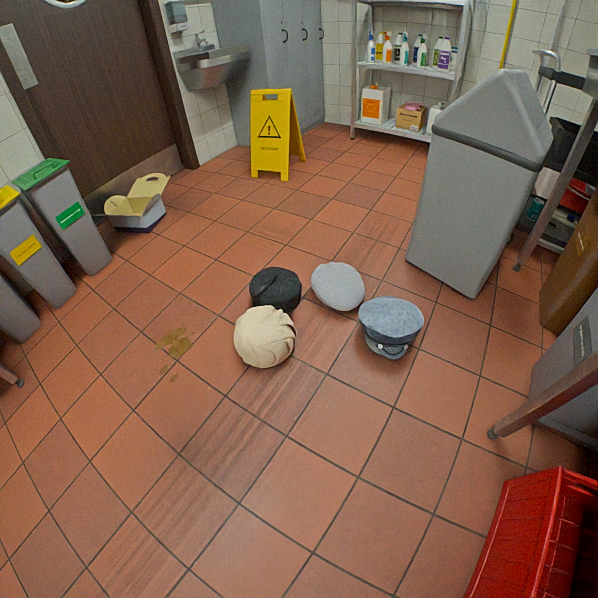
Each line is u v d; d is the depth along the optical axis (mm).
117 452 793
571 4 931
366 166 1924
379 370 933
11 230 909
